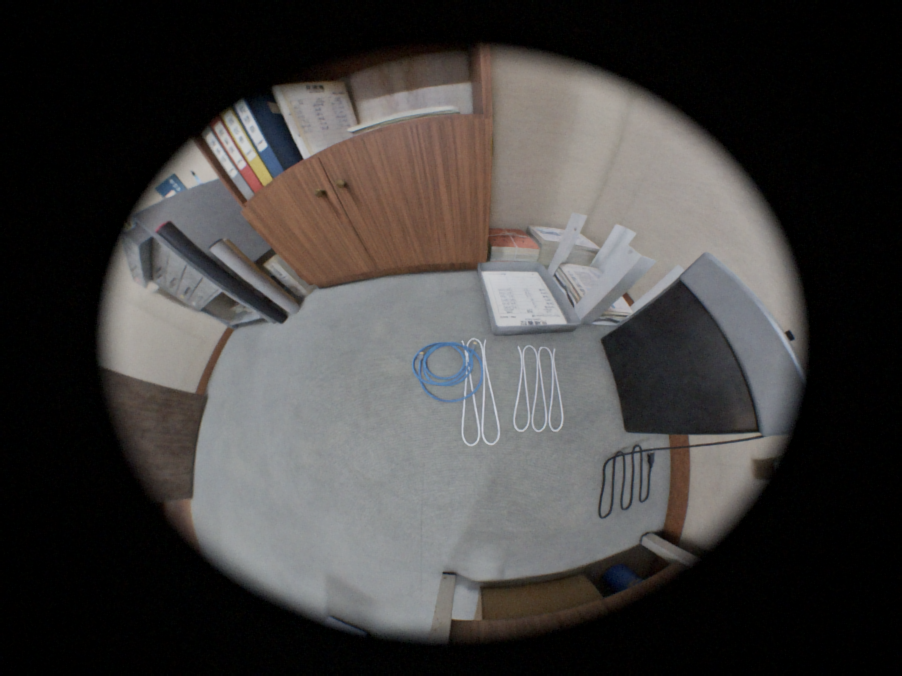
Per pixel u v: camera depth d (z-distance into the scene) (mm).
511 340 389
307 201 224
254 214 188
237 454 214
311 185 185
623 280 217
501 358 367
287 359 418
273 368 404
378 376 366
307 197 213
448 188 256
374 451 271
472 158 178
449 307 463
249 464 205
